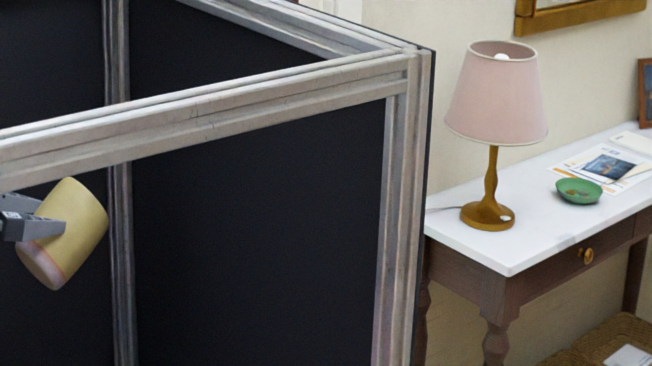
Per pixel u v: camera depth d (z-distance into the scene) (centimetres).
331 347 109.0
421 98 89.4
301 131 106.5
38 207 119.0
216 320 128.4
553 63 248.1
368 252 101.0
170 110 71.4
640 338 295.6
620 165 246.2
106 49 134.6
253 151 114.6
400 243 92.6
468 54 202.4
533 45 240.0
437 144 223.6
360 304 103.5
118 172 139.0
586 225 214.3
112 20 131.9
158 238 137.5
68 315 142.8
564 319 286.4
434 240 215.9
